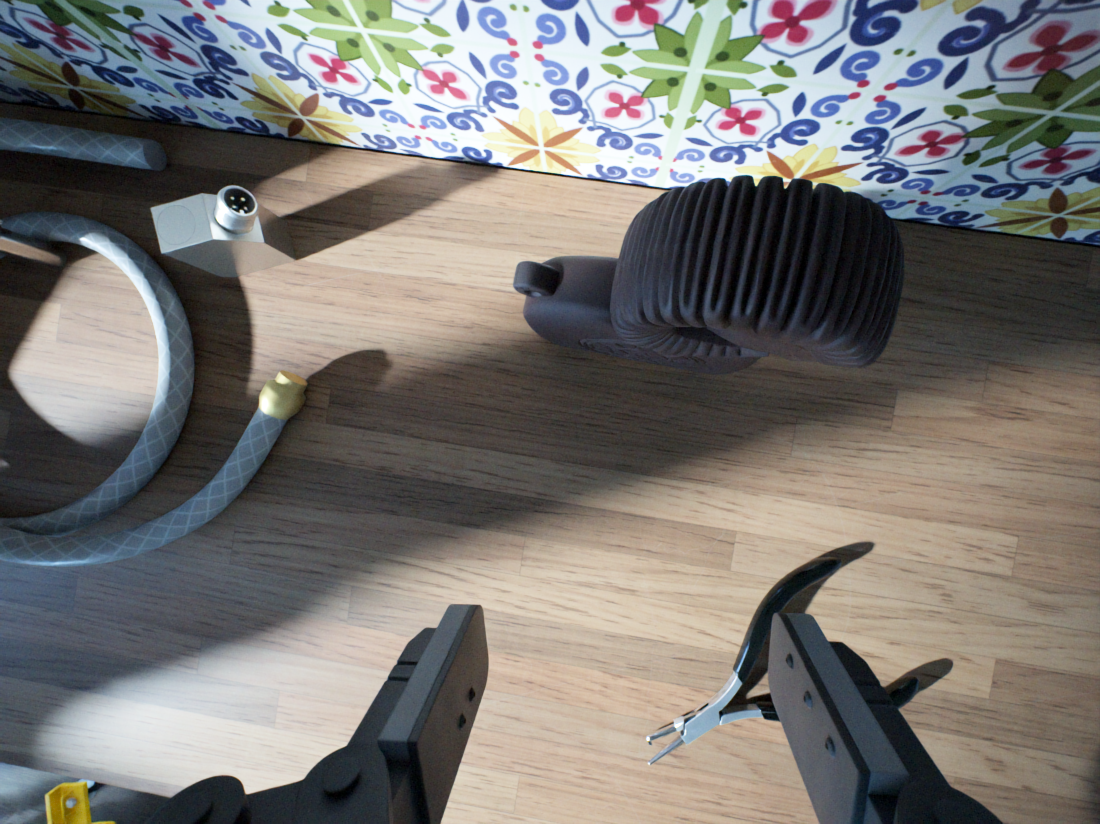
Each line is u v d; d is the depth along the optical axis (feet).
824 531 0.825
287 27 0.587
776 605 0.796
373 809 0.208
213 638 0.883
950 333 0.811
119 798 4.088
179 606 0.885
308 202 0.864
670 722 0.842
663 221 0.400
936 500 0.815
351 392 0.864
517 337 0.848
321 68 0.654
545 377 0.846
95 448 0.890
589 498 0.845
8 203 0.893
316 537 0.871
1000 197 0.704
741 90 0.573
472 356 0.853
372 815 0.205
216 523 0.880
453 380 0.855
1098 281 0.798
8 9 0.634
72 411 0.892
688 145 0.697
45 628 0.899
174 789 0.890
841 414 0.822
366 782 0.220
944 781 0.223
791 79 0.544
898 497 0.818
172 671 0.888
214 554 0.881
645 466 0.839
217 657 0.883
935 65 0.496
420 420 0.859
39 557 0.805
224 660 0.882
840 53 0.499
